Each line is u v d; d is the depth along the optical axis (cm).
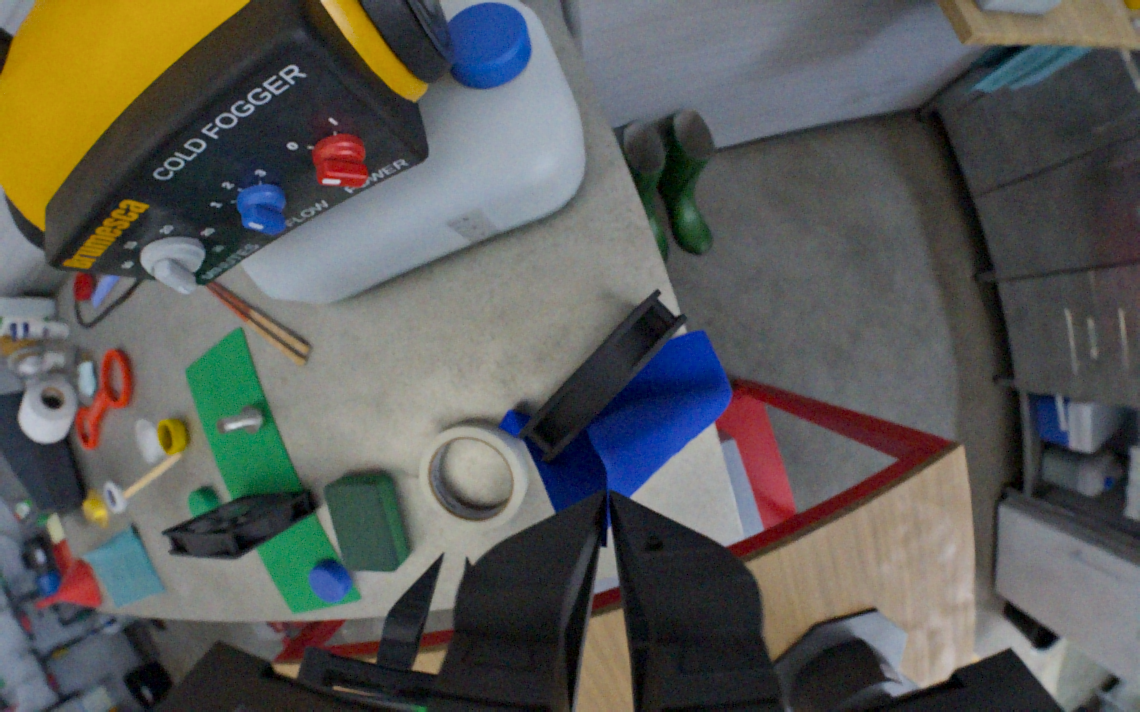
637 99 74.5
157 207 10.8
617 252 33.7
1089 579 61.2
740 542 41.3
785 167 114.2
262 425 36.9
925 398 112.7
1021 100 63.1
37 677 83.8
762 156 114.7
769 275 116.5
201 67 7.9
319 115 11.2
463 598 6.2
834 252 114.0
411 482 36.2
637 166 103.8
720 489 33.8
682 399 24.6
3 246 28.8
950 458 34.4
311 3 8.1
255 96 9.0
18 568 101.9
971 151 88.3
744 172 115.6
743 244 116.8
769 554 36.7
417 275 35.3
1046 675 106.6
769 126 103.7
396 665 17.0
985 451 110.5
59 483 38.5
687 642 5.6
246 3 7.7
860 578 35.9
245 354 37.2
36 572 105.0
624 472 16.1
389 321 35.7
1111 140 42.3
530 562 7.3
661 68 64.9
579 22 42.0
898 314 112.7
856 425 53.5
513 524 35.5
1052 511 83.2
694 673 5.0
